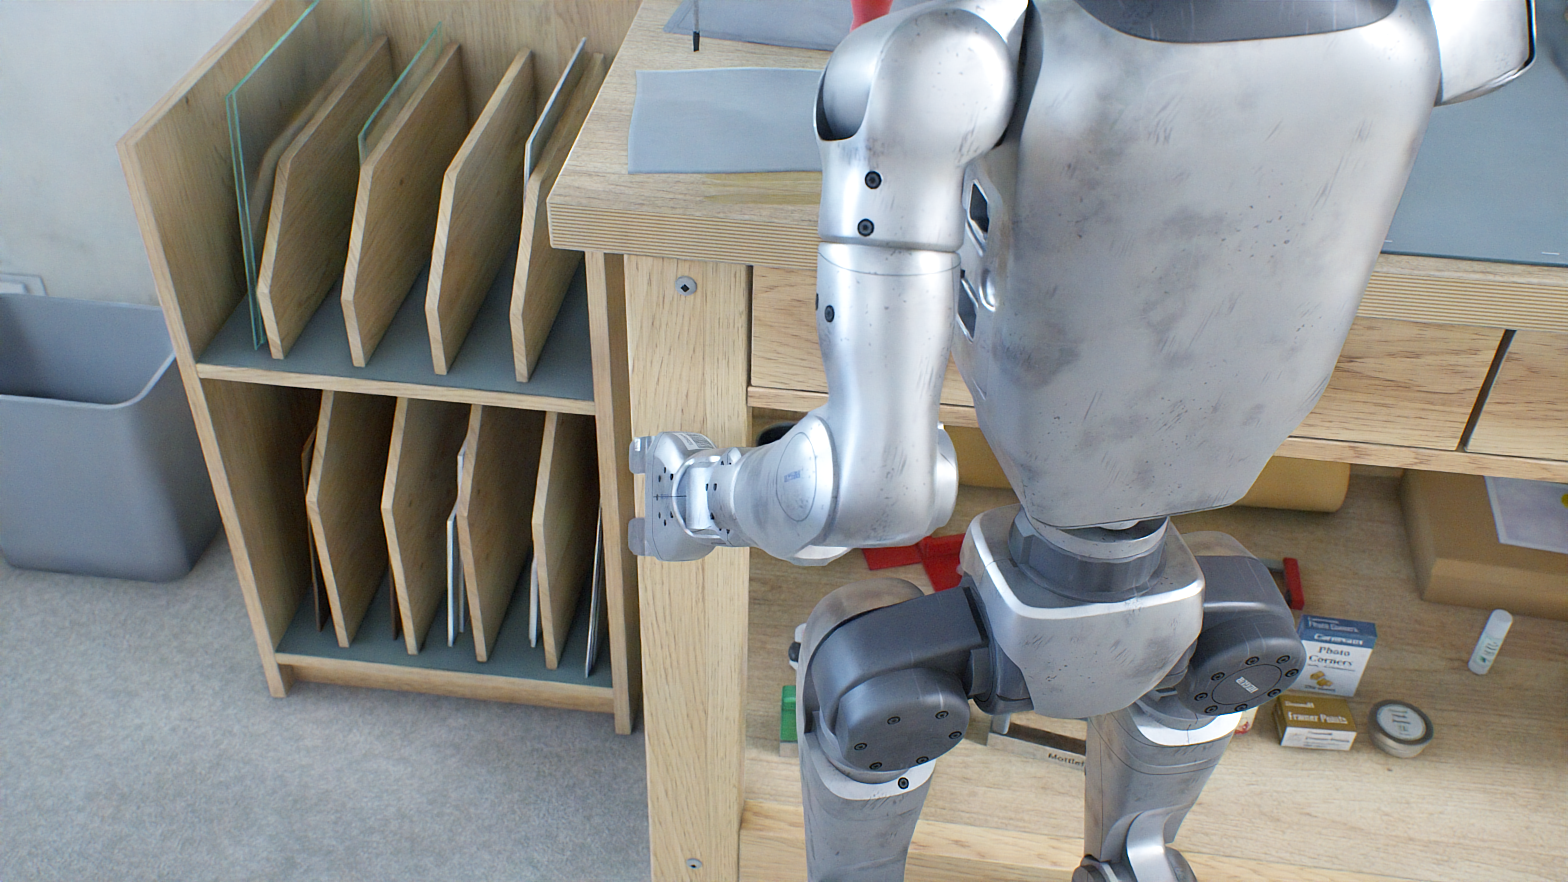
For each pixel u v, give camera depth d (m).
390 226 1.512
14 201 1.926
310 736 1.744
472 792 1.687
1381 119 0.672
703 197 0.964
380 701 1.788
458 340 1.501
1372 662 1.613
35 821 1.644
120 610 1.895
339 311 1.553
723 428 1.110
